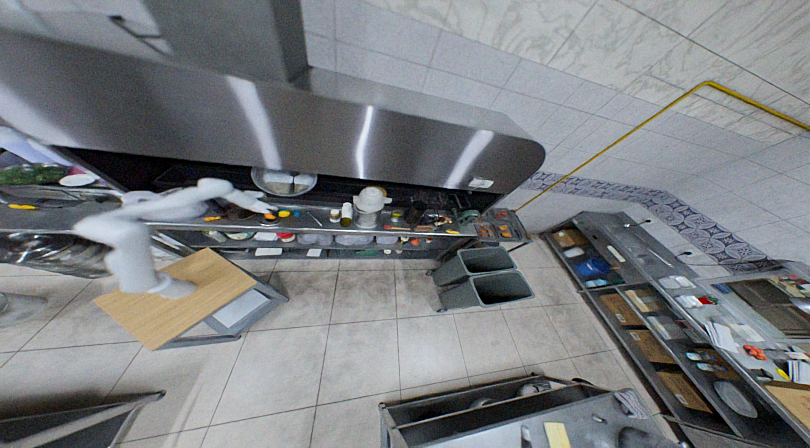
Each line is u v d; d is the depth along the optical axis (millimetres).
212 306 983
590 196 2334
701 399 1733
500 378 1756
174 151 877
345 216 1422
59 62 579
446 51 952
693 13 899
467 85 1099
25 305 1288
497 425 969
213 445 1161
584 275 2723
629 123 1427
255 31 590
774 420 1624
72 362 1245
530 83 1118
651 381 1931
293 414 1319
